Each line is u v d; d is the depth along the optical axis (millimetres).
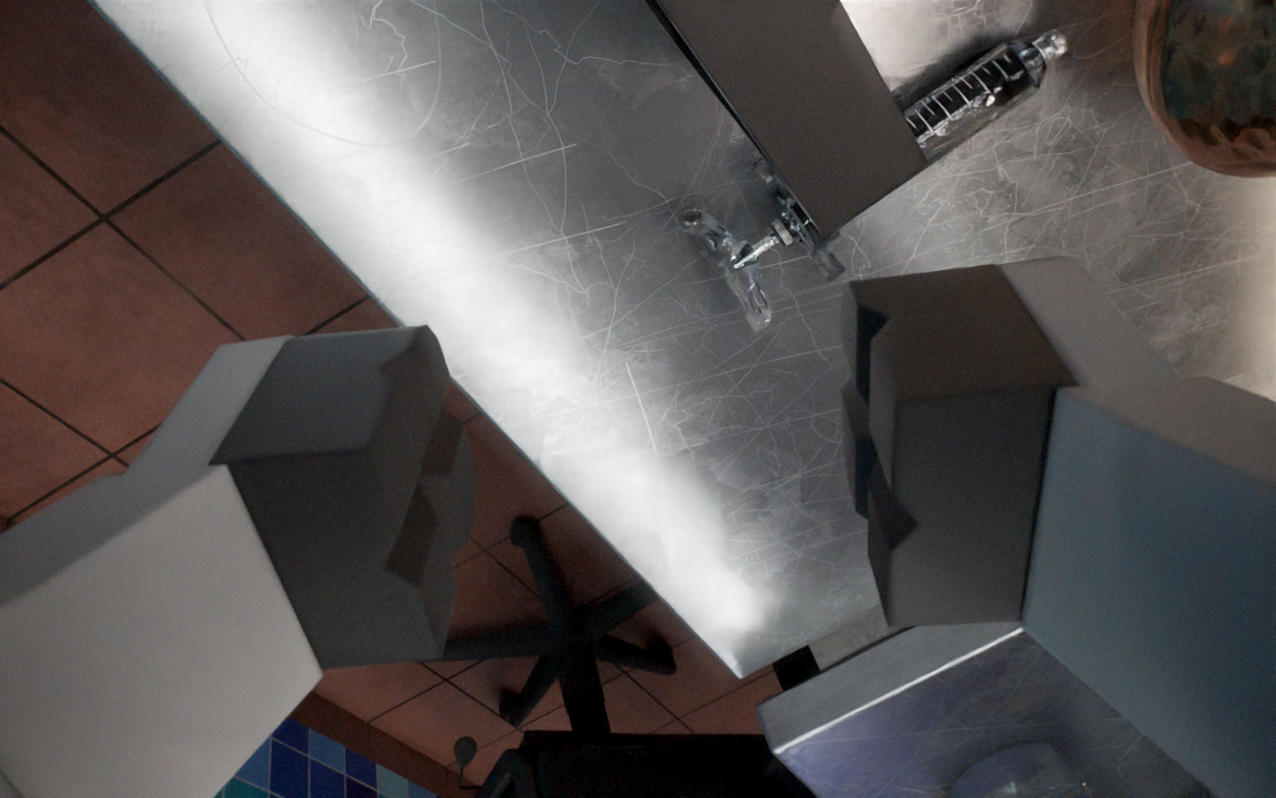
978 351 53
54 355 1331
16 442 1408
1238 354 505
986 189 390
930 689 571
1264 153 319
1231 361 507
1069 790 739
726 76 198
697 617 541
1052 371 50
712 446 451
